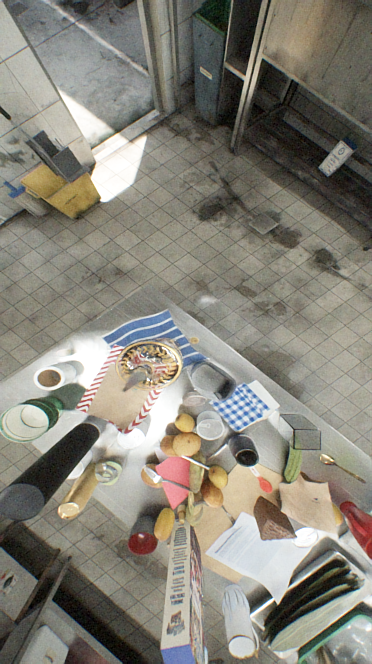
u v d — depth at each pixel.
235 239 1.390
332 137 1.270
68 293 1.371
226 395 0.473
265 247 1.386
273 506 0.490
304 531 0.459
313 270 1.375
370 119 0.827
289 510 0.456
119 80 1.467
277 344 1.344
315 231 1.392
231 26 0.899
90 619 1.244
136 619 1.243
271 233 1.392
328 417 1.314
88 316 1.361
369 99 0.783
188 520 0.454
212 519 0.501
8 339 1.353
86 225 1.400
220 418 0.503
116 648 1.233
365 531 0.423
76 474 0.473
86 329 0.536
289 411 0.521
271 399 0.520
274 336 1.348
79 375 0.529
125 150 1.433
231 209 1.404
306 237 1.389
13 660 0.876
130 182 1.418
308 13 0.709
